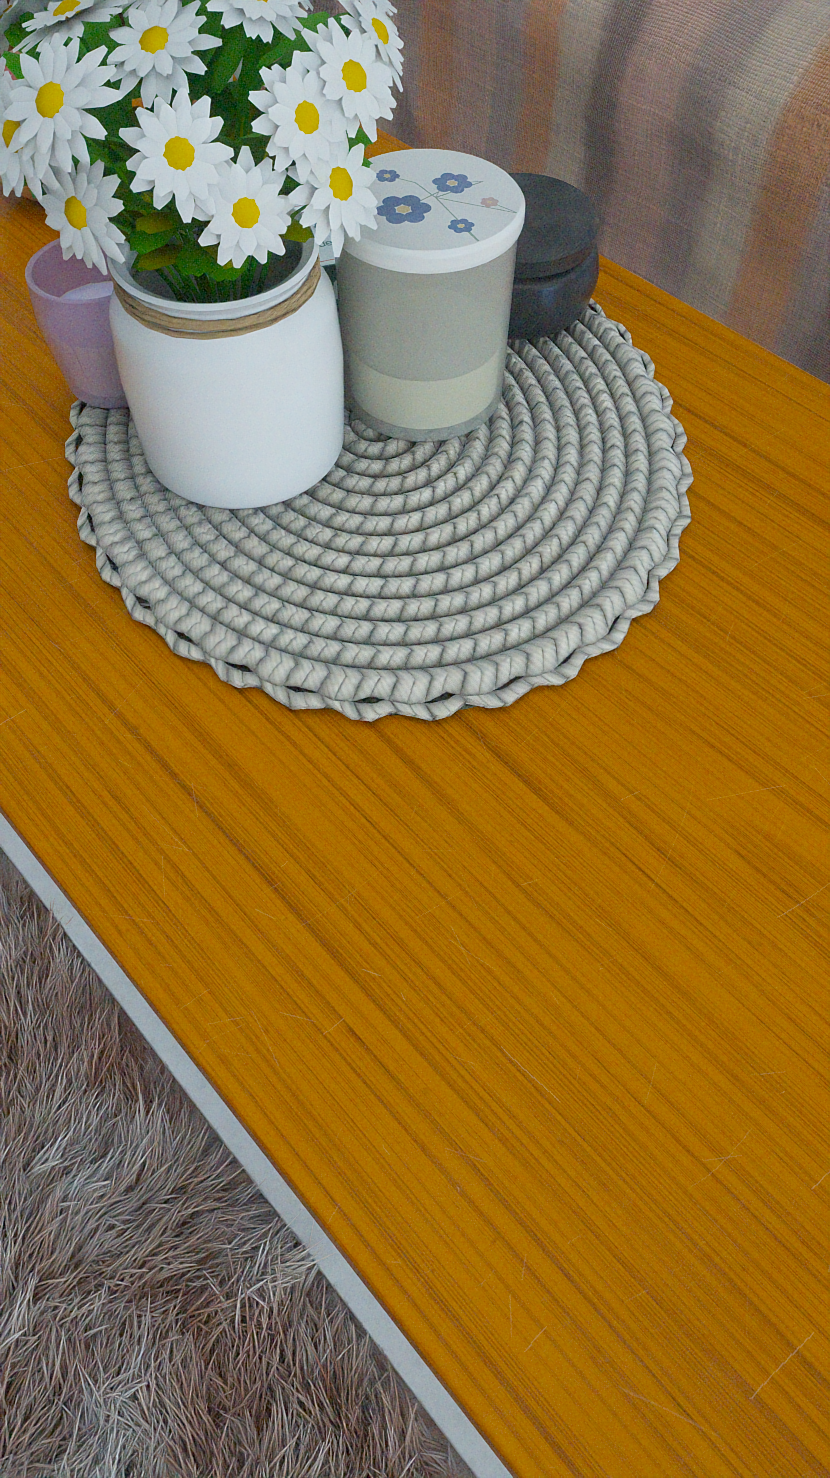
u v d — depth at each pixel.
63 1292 0.652
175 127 0.321
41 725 0.418
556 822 0.393
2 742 0.414
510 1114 0.333
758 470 0.502
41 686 0.429
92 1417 0.601
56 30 0.333
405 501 0.476
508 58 0.898
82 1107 0.689
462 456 0.496
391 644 0.433
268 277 0.472
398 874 0.381
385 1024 0.349
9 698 0.426
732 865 0.383
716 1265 0.308
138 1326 0.634
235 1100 0.336
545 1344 0.297
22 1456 0.591
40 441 0.515
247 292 0.419
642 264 0.912
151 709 0.423
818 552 0.472
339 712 0.422
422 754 0.410
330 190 0.344
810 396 0.533
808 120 0.727
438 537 0.464
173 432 0.438
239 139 0.338
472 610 0.444
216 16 0.395
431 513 0.471
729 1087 0.338
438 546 0.464
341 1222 0.315
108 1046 0.711
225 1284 0.642
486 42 0.903
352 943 0.366
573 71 0.853
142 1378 0.592
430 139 1.019
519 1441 0.284
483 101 0.947
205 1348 0.617
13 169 0.332
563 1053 0.344
